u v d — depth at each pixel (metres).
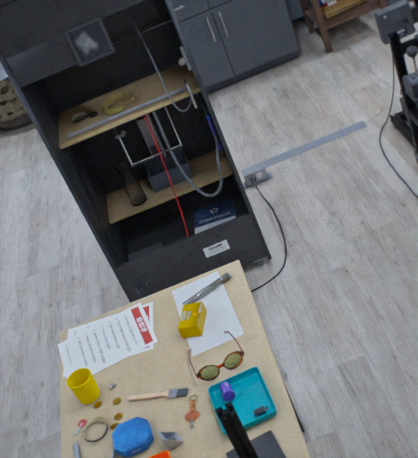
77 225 4.547
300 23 5.731
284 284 3.491
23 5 2.863
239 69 5.206
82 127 3.396
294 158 4.295
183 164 3.811
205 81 5.211
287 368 3.086
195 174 3.870
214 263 3.566
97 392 2.191
